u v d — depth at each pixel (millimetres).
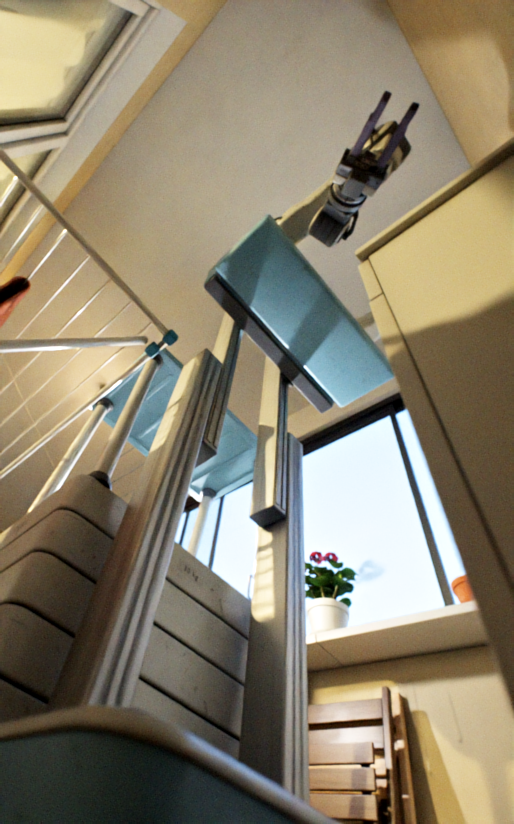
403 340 408
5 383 3217
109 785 200
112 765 206
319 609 1486
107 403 1244
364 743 1109
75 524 643
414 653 1314
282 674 634
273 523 883
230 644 741
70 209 2343
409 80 1743
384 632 1282
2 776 248
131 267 2467
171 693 616
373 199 2016
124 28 1511
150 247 2375
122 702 441
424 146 1859
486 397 290
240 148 2007
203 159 2066
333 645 1385
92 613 527
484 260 400
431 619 1196
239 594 820
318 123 1889
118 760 208
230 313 1142
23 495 4020
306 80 1811
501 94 1173
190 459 729
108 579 557
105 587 548
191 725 612
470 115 1497
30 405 3299
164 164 2114
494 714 1097
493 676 1151
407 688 1275
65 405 3222
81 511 663
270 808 237
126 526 631
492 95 1231
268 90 1857
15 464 1165
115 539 629
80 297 2652
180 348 2718
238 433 1220
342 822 1078
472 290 381
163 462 694
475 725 1109
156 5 1471
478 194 499
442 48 1376
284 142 1957
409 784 1080
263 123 1931
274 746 571
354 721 1237
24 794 221
